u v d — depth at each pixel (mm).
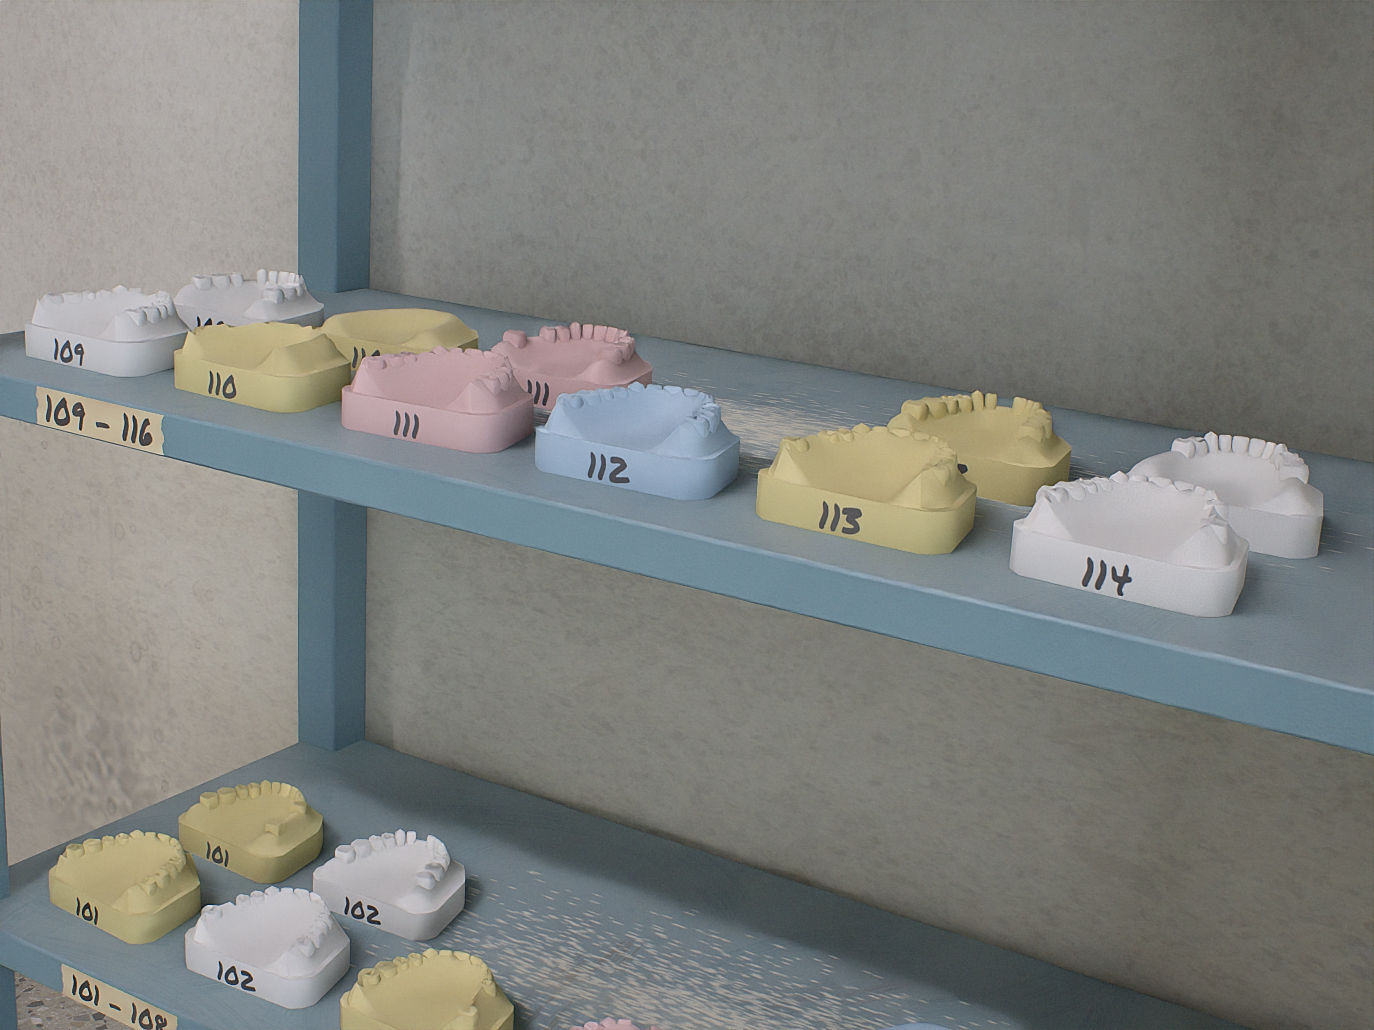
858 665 997
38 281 1281
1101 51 862
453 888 963
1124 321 882
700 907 991
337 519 1120
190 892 945
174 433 786
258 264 1168
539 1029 868
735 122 971
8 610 1371
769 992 912
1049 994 923
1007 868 974
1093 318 890
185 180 1188
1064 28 869
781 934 968
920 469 681
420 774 1134
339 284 1083
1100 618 592
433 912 940
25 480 1331
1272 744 885
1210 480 709
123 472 1273
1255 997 915
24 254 1283
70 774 1371
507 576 1112
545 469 725
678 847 1058
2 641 1382
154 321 858
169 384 835
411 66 1074
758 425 820
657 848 1056
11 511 1346
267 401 796
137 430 797
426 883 946
